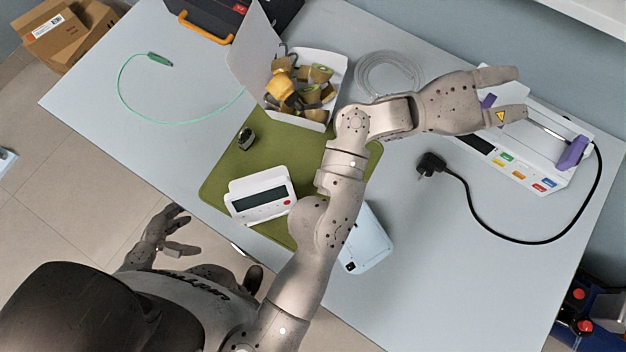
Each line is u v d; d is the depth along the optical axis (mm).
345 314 699
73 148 1763
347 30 914
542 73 790
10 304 280
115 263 1579
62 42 1662
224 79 877
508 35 761
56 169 1730
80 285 290
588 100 778
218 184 789
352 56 888
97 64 901
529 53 767
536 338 676
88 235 1622
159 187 792
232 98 859
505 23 742
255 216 740
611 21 474
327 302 707
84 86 881
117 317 290
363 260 684
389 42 899
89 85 881
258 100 771
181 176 799
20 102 1856
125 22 941
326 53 818
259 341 426
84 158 1745
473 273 717
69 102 868
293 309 437
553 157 698
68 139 1780
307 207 467
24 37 1581
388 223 754
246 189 686
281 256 738
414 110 494
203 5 838
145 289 467
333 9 936
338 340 1458
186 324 439
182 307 454
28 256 1599
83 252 1598
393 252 734
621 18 472
